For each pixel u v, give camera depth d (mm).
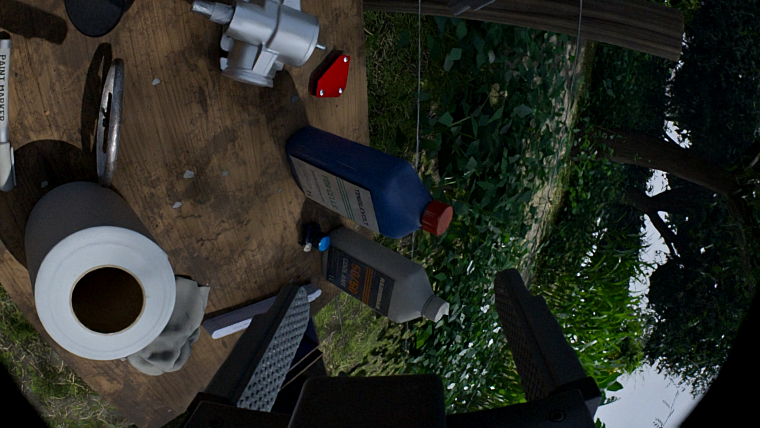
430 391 67
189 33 373
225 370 118
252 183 504
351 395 68
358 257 610
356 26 575
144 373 412
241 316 524
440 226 427
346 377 75
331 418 61
